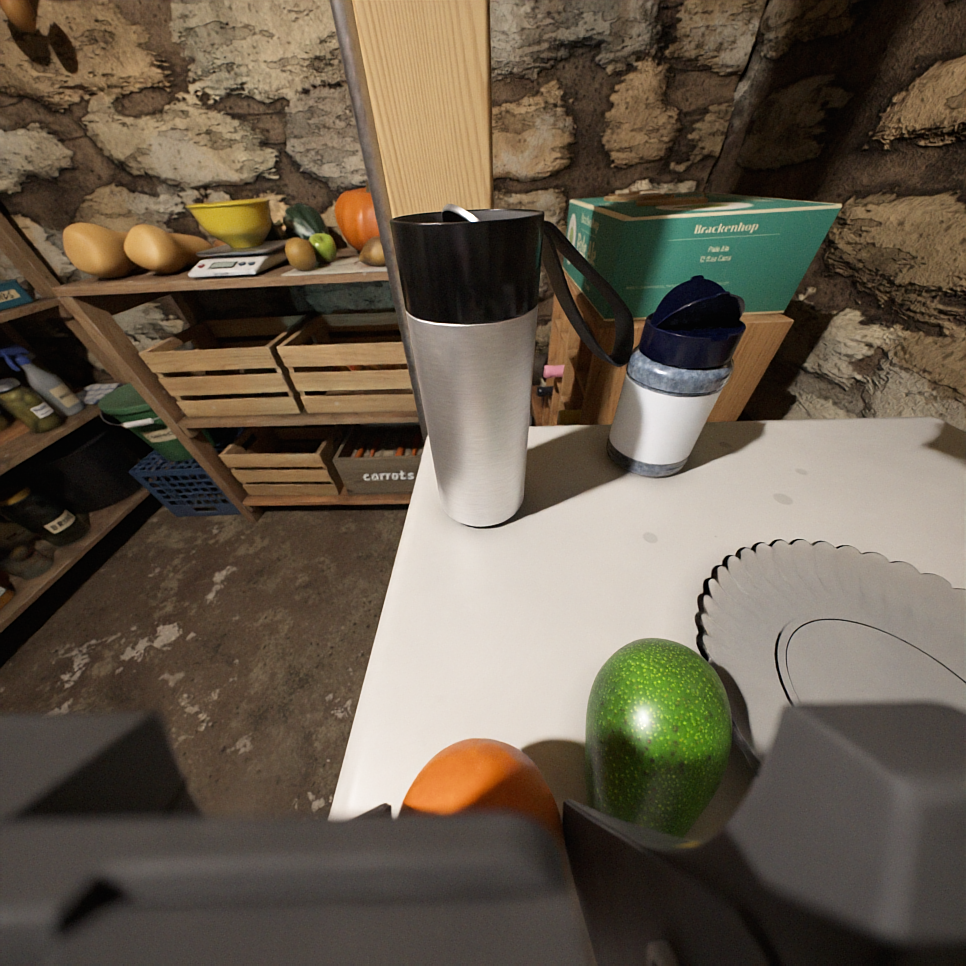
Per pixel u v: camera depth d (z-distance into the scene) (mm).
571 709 180
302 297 1232
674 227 426
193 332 1137
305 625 1112
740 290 476
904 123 509
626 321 250
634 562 245
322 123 907
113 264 830
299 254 765
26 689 1008
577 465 327
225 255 862
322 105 884
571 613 219
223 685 990
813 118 649
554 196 1004
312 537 1388
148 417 1188
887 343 552
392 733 176
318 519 1461
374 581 1222
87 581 1283
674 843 63
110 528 1309
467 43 219
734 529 262
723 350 228
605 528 269
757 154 788
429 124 245
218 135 932
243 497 1388
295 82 867
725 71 836
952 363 465
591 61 833
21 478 1208
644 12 768
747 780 156
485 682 192
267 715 928
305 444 1575
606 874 76
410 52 222
